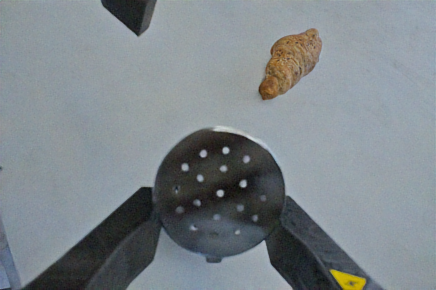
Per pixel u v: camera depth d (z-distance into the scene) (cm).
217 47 34.1
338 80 36.3
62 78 27.4
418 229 28.5
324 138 31.3
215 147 8.5
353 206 28.1
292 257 9.6
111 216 9.0
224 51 34.1
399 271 26.0
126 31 32.1
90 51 29.6
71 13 31.5
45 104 25.8
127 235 8.3
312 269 8.6
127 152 25.4
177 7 35.9
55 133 24.7
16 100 25.3
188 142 8.4
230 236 8.7
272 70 30.3
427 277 26.3
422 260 27.0
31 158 23.3
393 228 27.9
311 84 34.8
